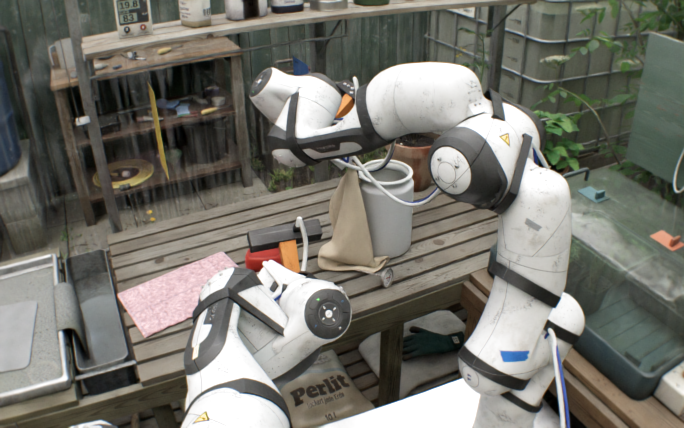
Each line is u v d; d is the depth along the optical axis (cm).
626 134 298.5
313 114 103.1
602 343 106.1
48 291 130.9
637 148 143.9
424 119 84.1
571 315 90.1
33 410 99.3
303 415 159.9
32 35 291.0
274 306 79.6
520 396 93.0
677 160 132.6
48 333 117.9
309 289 78.0
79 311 131.0
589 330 109.2
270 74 107.1
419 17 405.0
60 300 124.0
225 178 356.3
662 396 98.7
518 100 265.9
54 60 297.7
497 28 186.5
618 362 102.9
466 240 151.8
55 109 317.3
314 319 75.5
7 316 121.5
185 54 299.2
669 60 127.2
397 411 119.9
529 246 77.7
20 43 289.5
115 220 155.3
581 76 260.1
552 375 92.0
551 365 90.4
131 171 331.9
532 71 255.1
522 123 80.9
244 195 337.2
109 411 107.6
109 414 107.9
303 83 105.0
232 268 79.7
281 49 369.0
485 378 82.7
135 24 122.3
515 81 267.5
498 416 94.4
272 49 366.2
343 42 387.3
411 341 178.3
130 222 312.0
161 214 319.4
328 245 140.7
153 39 120.4
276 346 76.5
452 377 174.2
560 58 201.9
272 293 88.8
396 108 86.2
